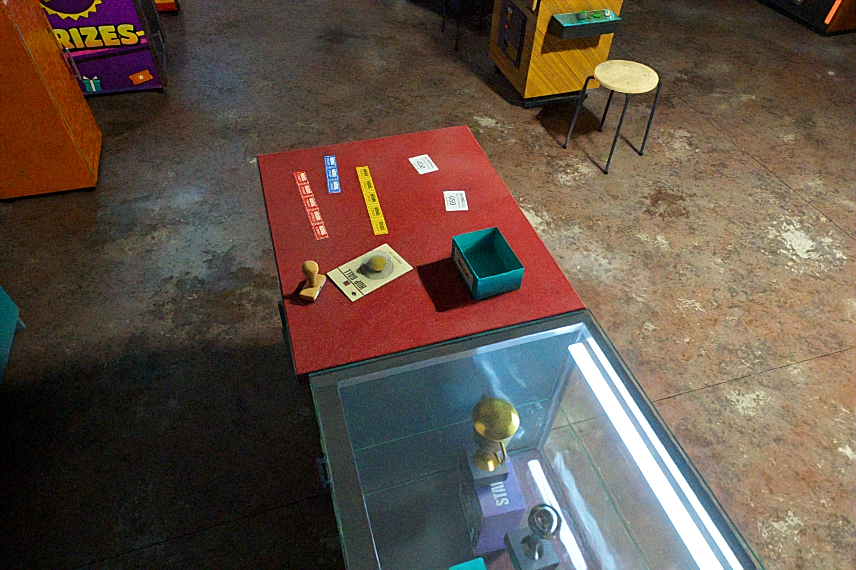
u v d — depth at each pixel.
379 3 4.516
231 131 3.207
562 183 2.951
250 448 1.896
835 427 2.011
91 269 2.443
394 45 4.014
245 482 1.817
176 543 1.688
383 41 4.053
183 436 1.921
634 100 3.558
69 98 2.677
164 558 1.660
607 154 3.143
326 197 1.319
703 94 3.624
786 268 2.553
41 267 2.444
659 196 2.893
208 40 3.980
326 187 1.345
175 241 2.576
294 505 1.770
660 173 3.031
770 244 2.661
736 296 2.428
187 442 1.907
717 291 2.446
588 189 2.921
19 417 1.959
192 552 1.672
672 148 3.197
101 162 2.970
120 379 2.070
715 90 3.662
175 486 1.804
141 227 2.635
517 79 3.379
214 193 2.821
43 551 1.670
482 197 1.334
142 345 2.175
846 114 3.480
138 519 1.734
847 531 1.768
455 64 3.840
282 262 1.168
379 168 1.403
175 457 1.870
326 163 1.410
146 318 2.266
